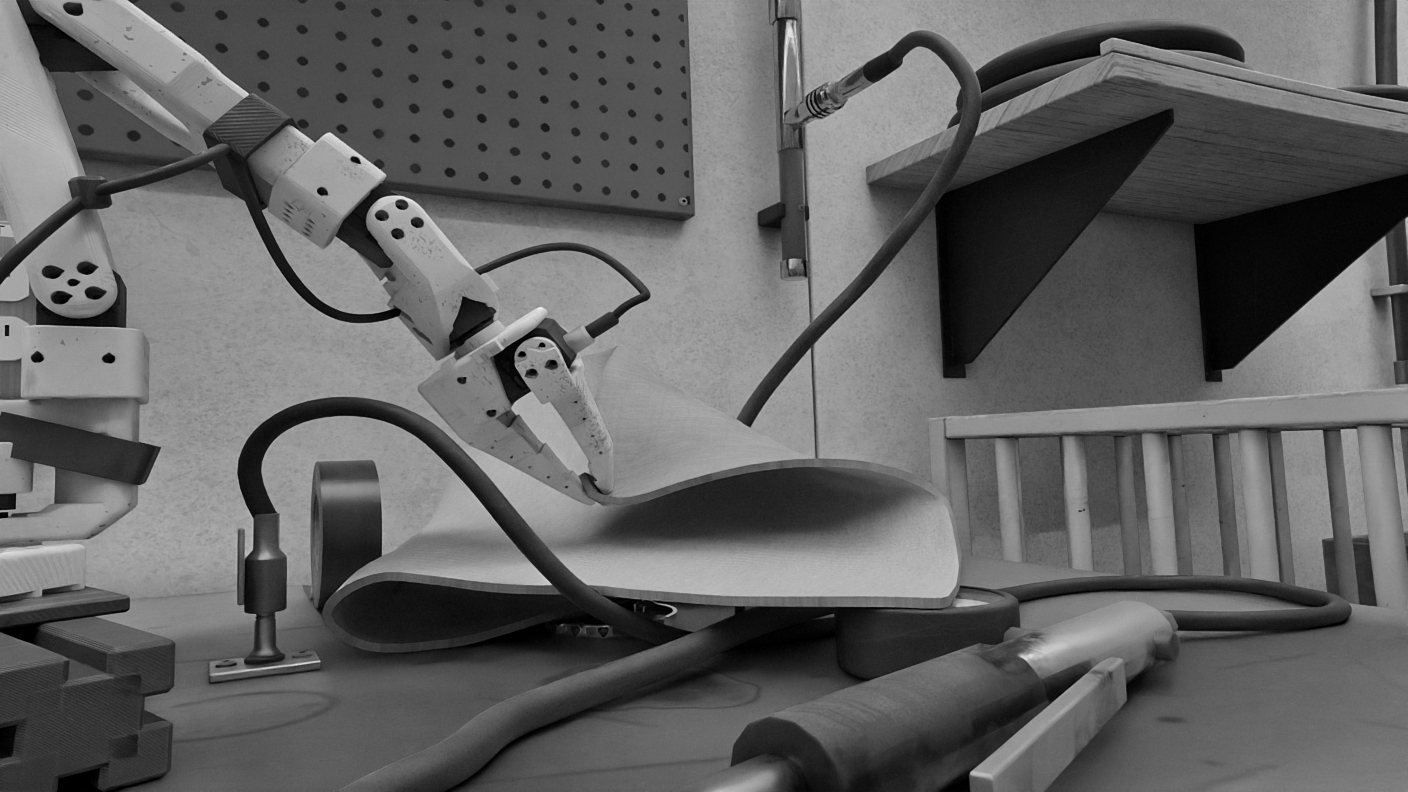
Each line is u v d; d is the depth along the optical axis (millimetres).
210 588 653
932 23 1003
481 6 757
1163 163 910
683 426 492
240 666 387
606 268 807
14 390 576
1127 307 1103
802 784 193
